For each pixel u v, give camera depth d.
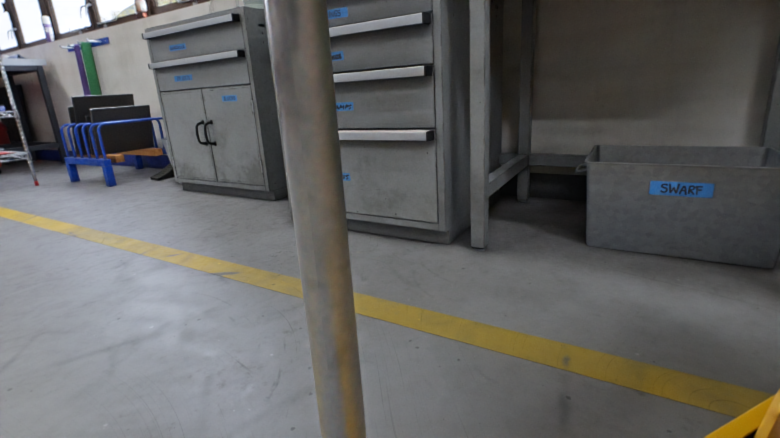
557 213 1.438
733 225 0.961
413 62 1.093
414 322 0.830
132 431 0.601
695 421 0.557
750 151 1.133
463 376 0.670
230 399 0.652
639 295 0.878
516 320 0.815
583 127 1.492
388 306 0.897
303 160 0.146
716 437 0.359
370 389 0.654
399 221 1.253
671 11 1.279
